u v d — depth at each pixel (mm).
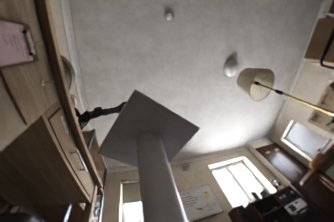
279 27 2028
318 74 2219
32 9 317
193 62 2077
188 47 1947
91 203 658
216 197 2287
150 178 434
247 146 3485
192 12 1705
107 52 1757
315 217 1415
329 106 2063
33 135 402
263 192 1923
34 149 429
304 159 2567
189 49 1964
